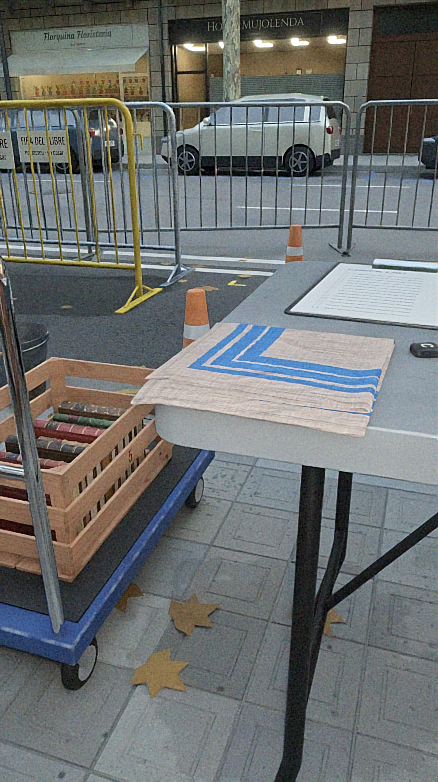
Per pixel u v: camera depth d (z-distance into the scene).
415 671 1.145
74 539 1.118
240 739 1.021
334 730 1.035
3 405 1.387
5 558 1.187
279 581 1.374
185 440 0.529
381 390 0.531
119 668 1.163
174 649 1.201
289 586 1.360
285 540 1.510
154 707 1.080
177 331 3.056
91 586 1.124
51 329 3.109
